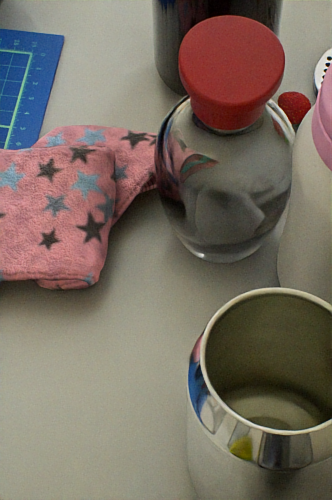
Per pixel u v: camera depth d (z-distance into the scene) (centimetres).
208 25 41.0
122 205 50.8
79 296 49.8
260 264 50.4
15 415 46.9
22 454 46.0
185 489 45.0
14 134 54.2
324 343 40.5
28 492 45.1
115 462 45.7
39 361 48.2
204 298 49.6
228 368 43.7
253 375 45.2
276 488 37.4
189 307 49.4
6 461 45.8
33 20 58.4
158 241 51.2
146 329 48.9
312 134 39.1
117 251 51.0
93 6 58.9
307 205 40.5
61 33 57.9
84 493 45.1
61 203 48.5
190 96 42.2
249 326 40.8
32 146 53.1
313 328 40.1
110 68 56.6
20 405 47.1
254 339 41.9
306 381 44.4
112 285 50.0
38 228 48.5
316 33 57.5
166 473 45.4
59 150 49.3
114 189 49.9
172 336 48.6
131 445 46.1
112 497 44.9
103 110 55.2
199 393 36.1
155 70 56.5
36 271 47.9
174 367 47.9
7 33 57.6
